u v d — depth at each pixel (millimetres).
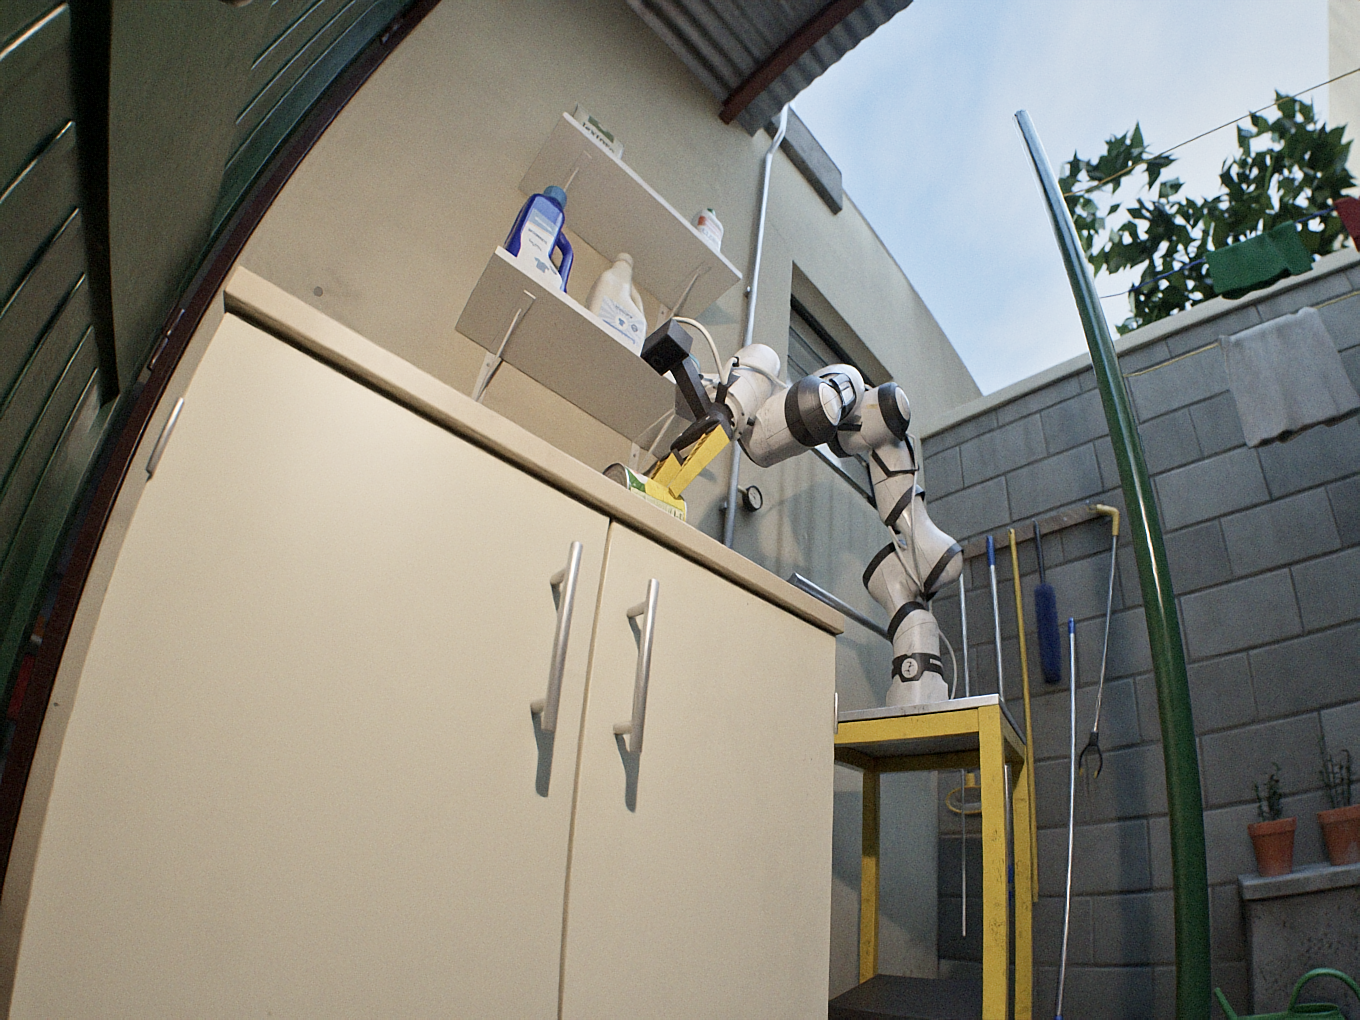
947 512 2420
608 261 1247
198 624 237
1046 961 1629
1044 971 1622
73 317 254
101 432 383
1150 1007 1359
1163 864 1473
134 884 178
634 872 478
